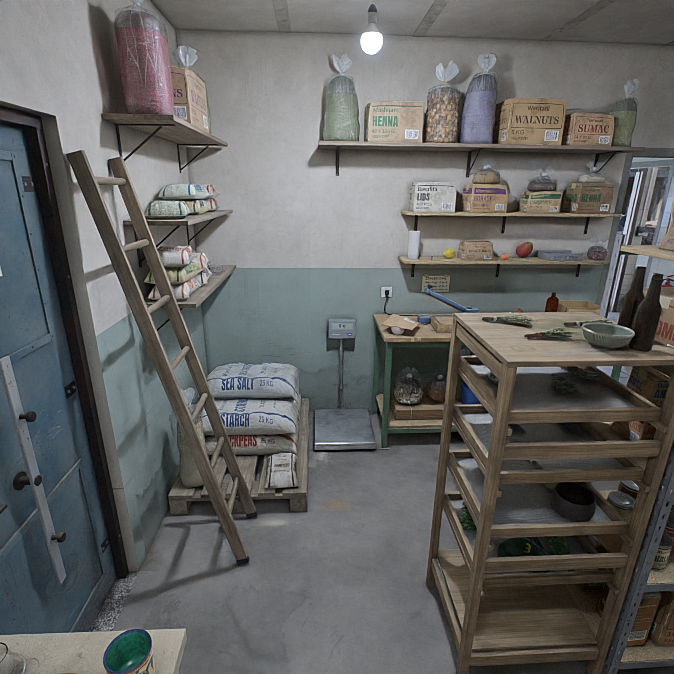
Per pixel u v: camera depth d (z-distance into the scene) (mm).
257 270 3307
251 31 2798
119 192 1968
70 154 1542
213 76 2870
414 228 3258
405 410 3221
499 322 1549
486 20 2572
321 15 2528
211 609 1964
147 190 2299
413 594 2048
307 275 3340
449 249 3217
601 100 3040
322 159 3073
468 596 1519
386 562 2224
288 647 1804
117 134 1938
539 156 3142
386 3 2355
